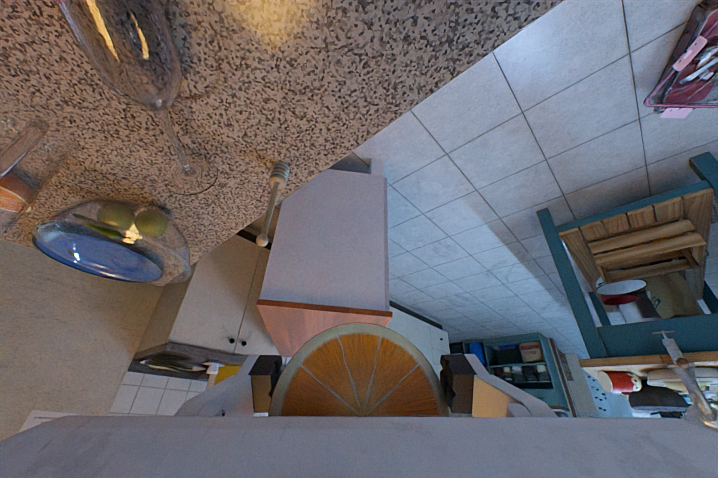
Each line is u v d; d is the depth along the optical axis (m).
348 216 1.270
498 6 0.204
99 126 0.313
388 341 0.129
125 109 0.293
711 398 1.858
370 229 1.246
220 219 0.452
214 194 0.400
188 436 0.077
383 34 0.223
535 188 1.604
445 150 1.419
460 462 0.068
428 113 1.256
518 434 0.075
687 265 1.536
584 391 4.497
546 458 0.069
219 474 0.067
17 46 0.247
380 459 0.069
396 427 0.079
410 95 0.263
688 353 1.079
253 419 0.083
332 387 0.117
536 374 4.015
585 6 0.912
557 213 1.774
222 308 1.761
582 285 2.601
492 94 1.169
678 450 0.070
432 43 0.227
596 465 0.067
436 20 0.214
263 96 0.273
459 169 1.518
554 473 0.065
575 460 0.068
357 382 0.119
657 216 1.441
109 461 0.071
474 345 4.392
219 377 1.770
